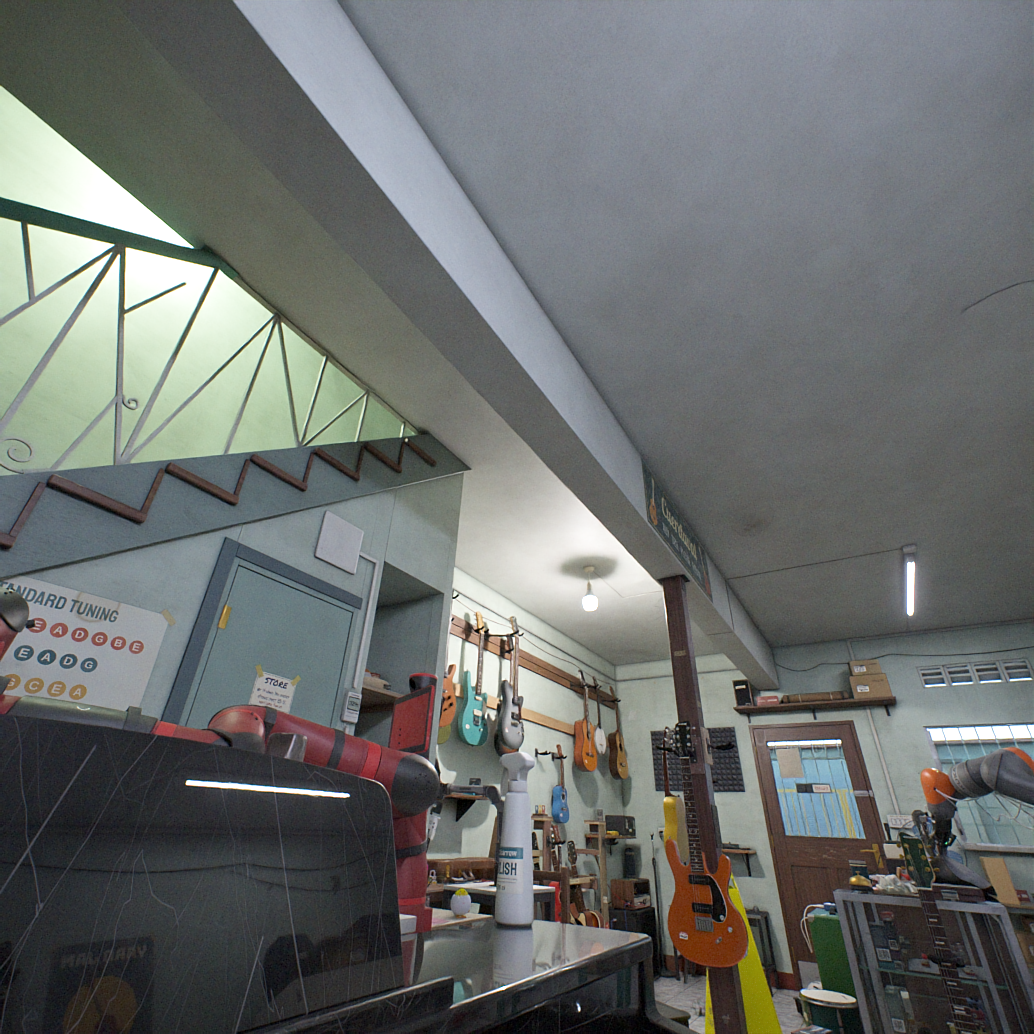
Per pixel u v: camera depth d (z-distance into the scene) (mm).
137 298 2599
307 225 1875
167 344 2671
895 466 2963
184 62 1134
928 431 2706
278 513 1906
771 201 1757
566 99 1532
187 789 392
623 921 4643
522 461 3028
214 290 2981
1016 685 4687
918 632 5195
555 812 4534
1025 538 3602
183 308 2793
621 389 2513
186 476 1633
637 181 1715
